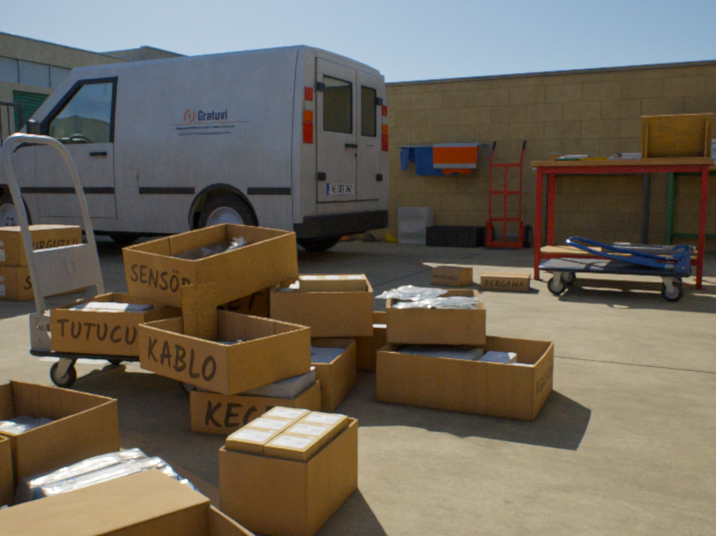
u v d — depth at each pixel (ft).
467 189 27.397
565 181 25.751
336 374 7.412
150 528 3.155
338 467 5.108
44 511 3.296
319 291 8.741
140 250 8.569
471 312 7.886
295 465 4.632
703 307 13.532
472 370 7.228
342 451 5.165
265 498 4.744
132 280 8.417
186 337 6.447
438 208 28.001
